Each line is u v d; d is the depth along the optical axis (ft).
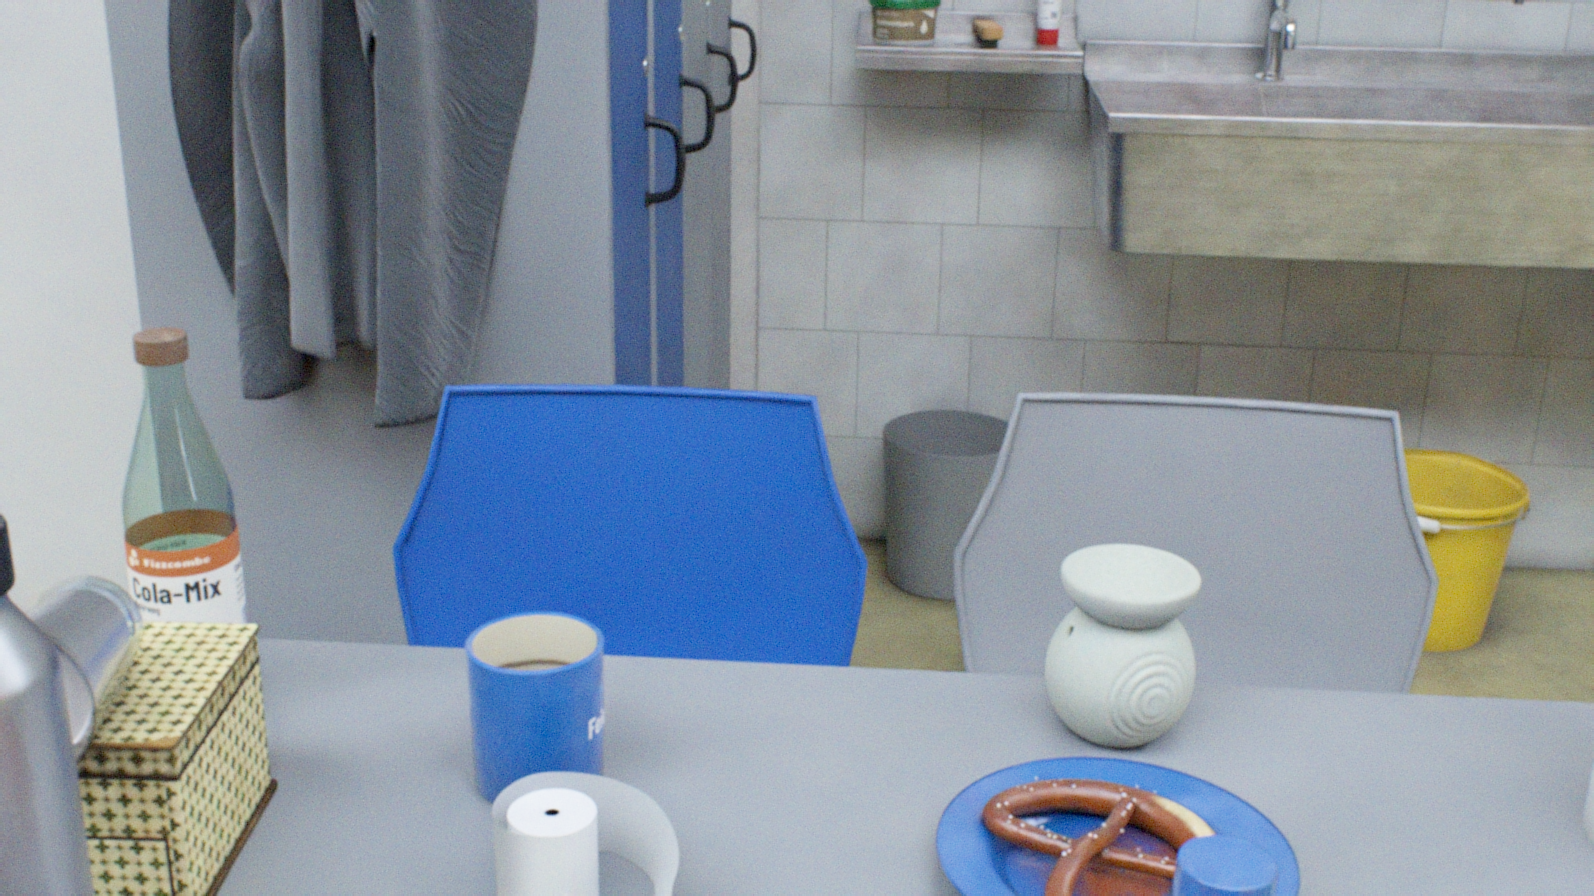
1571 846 3.391
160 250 5.992
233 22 5.633
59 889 2.660
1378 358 10.142
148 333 3.520
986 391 10.383
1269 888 1.803
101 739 2.977
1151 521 5.247
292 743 3.677
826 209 10.079
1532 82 9.513
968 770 3.619
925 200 10.019
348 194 5.549
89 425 8.638
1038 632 5.320
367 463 6.207
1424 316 10.038
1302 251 8.568
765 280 10.250
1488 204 8.400
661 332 7.202
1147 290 10.104
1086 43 9.614
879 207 10.053
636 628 5.331
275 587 6.403
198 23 5.555
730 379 10.492
